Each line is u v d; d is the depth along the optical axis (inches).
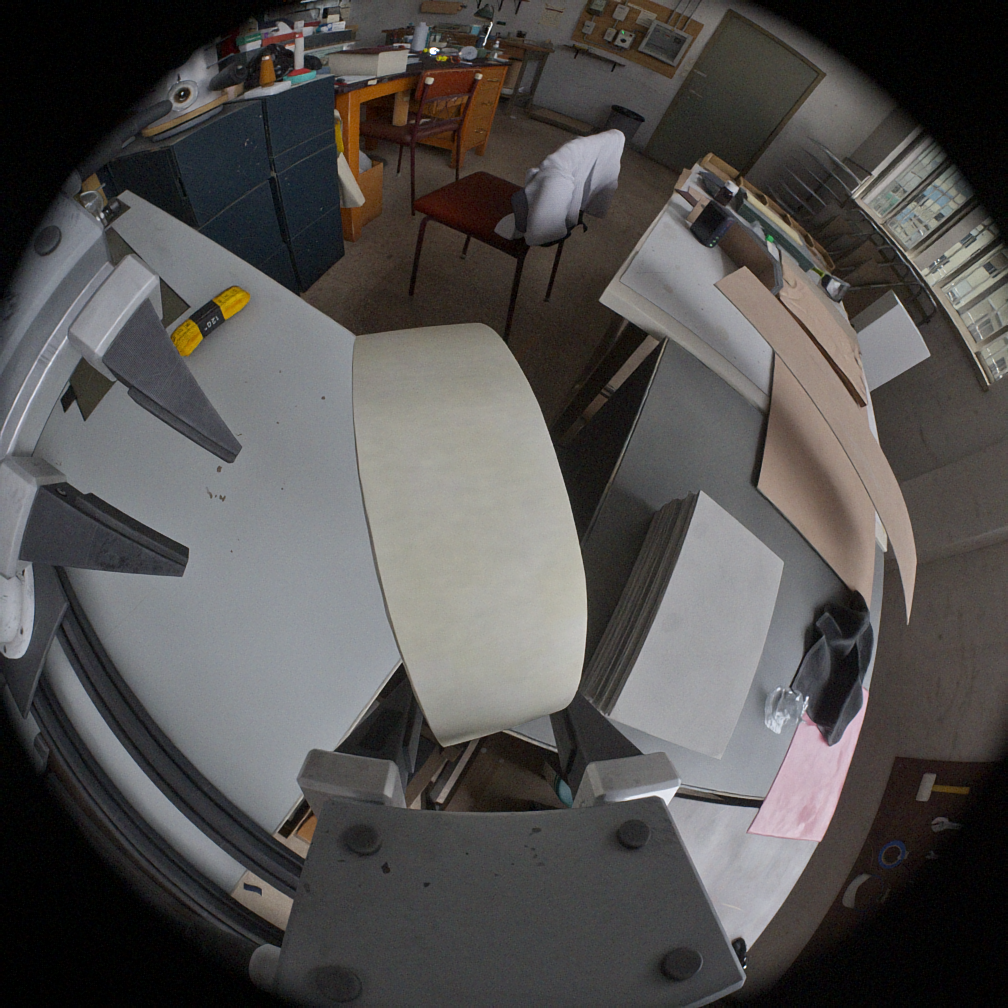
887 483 12.98
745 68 46.62
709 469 14.22
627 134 89.99
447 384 2.65
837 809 28.05
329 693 8.46
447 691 2.41
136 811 4.42
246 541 8.94
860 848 19.08
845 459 18.42
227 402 9.79
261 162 21.16
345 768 2.34
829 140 54.87
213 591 8.22
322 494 9.99
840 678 12.79
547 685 2.81
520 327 51.94
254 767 7.01
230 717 7.29
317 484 10.02
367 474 2.24
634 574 11.45
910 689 28.22
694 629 9.03
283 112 17.90
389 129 37.94
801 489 15.62
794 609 13.63
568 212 27.57
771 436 15.97
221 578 8.41
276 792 6.95
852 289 45.01
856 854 18.87
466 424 2.52
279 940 4.00
